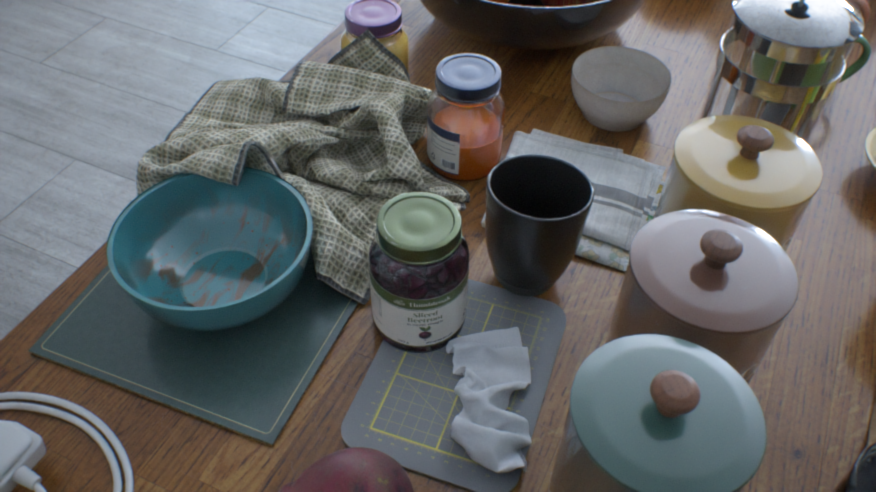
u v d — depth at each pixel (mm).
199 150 683
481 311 641
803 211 572
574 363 611
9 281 1857
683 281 495
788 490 540
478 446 533
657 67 816
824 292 663
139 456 553
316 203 644
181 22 2652
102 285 654
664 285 493
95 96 2361
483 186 750
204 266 661
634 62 833
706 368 450
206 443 560
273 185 658
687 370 449
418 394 586
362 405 580
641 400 434
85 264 676
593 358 457
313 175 723
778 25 602
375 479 471
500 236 602
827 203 738
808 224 719
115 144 2208
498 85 698
